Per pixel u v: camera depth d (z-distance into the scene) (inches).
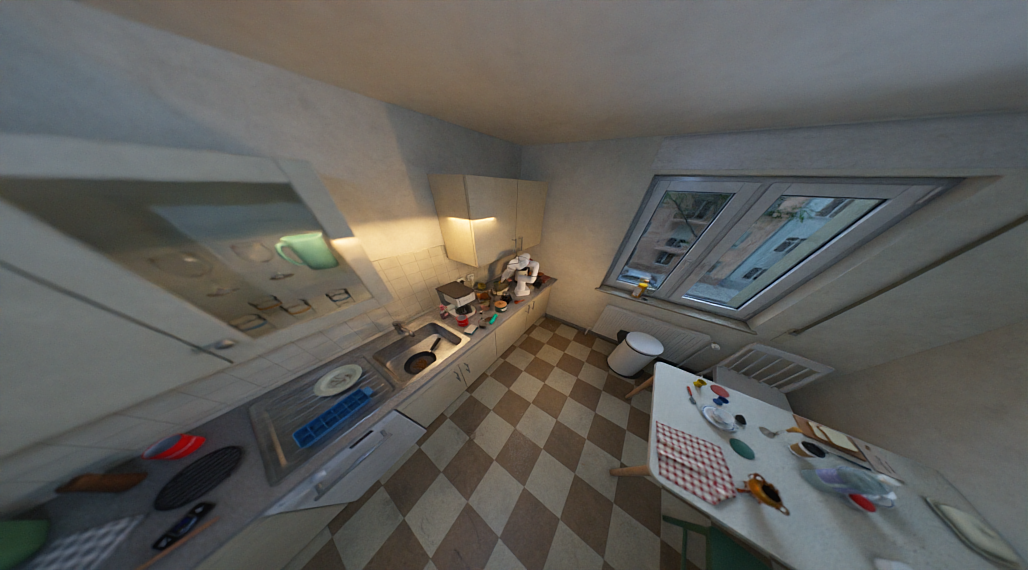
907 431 38.46
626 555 38.08
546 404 64.02
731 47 17.12
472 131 46.58
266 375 35.75
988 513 28.71
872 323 43.48
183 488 24.67
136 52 17.54
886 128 30.52
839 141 33.19
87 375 16.26
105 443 25.33
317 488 29.71
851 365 49.63
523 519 41.70
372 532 39.40
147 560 20.28
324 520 36.04
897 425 39.89
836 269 43.48
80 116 16.99
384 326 51.29
